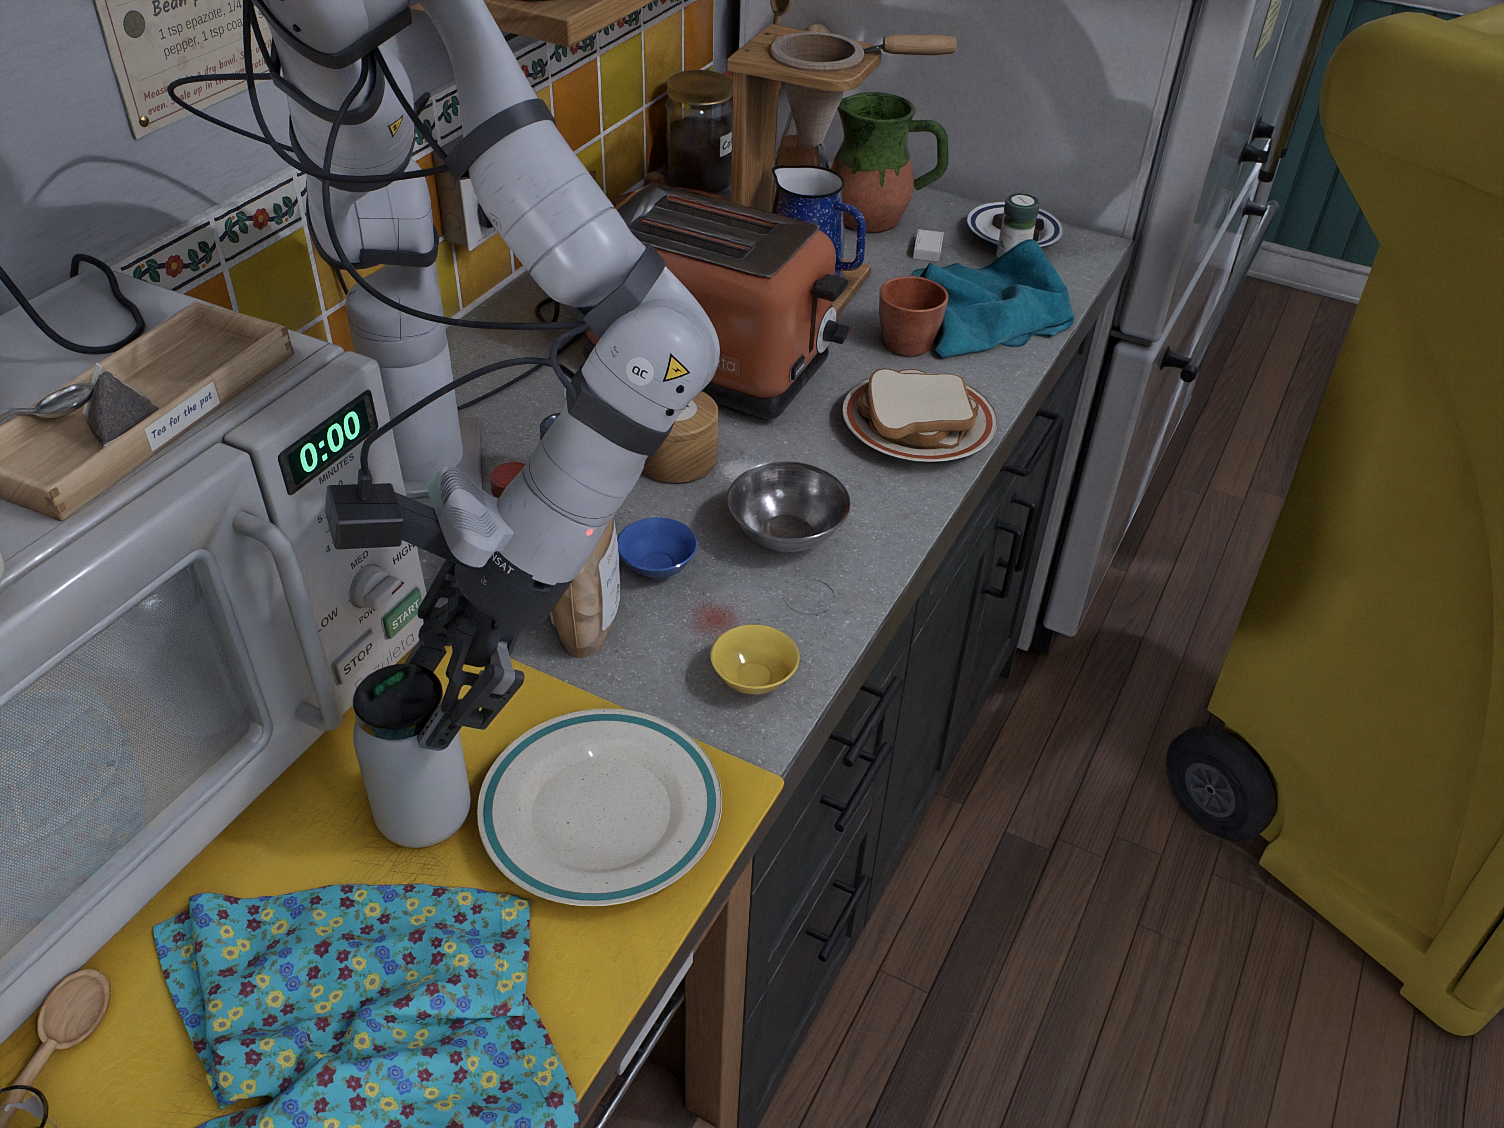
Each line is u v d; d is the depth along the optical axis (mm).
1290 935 2058
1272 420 3131
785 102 2022
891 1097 1836
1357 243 3478
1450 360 1546
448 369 1315
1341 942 2052
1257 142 2311
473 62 797
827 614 1246
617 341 803
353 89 846
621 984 940
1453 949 1858
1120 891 2108
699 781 1059
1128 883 2121
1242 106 1899
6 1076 873
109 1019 906
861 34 1898
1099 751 2329
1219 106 1721
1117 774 2291
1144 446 2348
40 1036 874
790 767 1105
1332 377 1706
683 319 820
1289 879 2076
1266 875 2142
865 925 1917
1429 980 1917
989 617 1982
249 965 933
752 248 1400
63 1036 887
